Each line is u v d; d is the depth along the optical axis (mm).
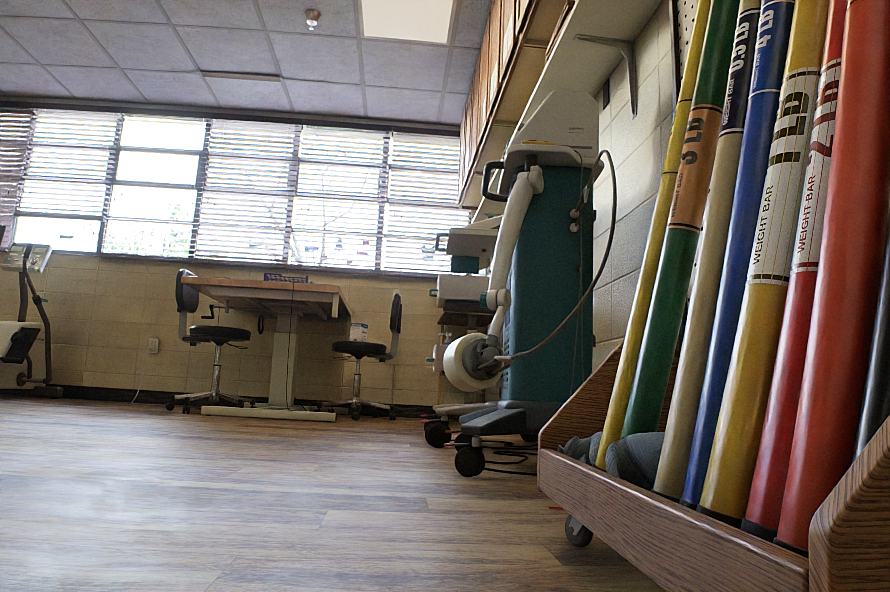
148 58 4084
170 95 4629
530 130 1794
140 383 4341
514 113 3087
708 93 667
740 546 323
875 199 355
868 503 254
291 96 4588
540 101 2396
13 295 4504
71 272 4573
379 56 3972
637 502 482
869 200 355
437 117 4841
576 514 661
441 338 4625
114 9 3522
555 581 670
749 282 462
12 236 4601
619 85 2073
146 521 838
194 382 4527
